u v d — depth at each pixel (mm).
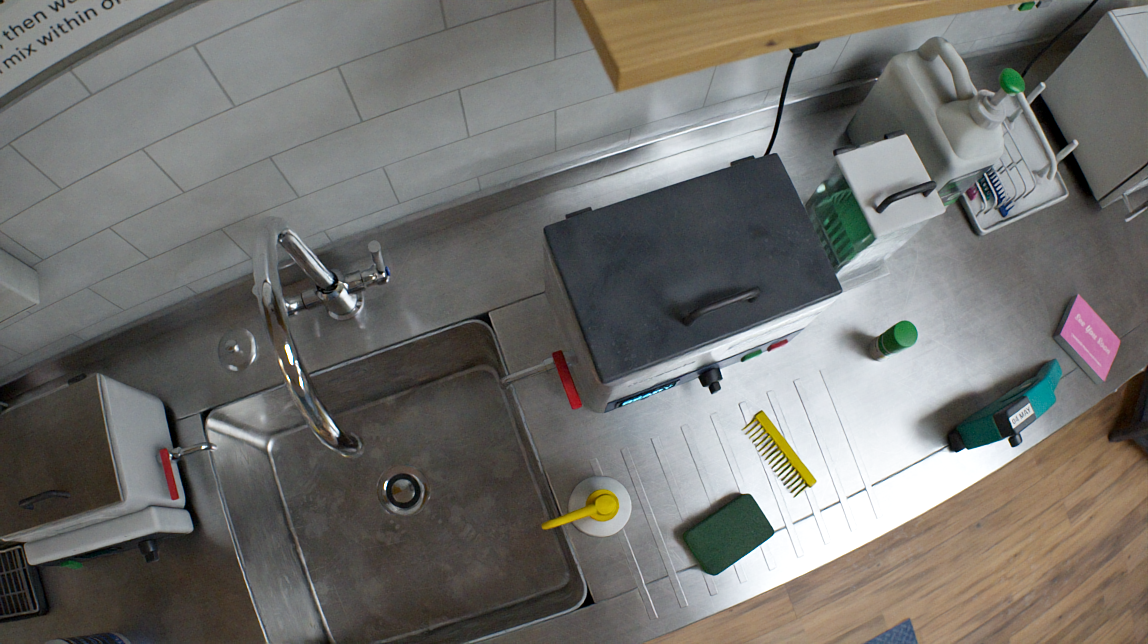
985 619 1670
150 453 815
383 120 723
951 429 931
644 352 738
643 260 765
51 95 469
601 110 867
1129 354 964
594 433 926
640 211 780
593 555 883
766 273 764
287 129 670
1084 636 1634
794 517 898
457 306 970
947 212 1025
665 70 400
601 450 920
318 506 1086
